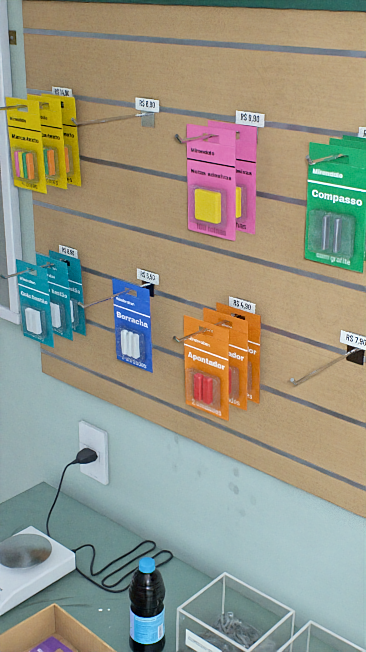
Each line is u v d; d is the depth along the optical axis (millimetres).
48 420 1770
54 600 1457
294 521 1376
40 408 1777
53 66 1429
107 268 1479
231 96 1200
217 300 1326
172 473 1548
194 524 1546
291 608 1437
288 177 1173
